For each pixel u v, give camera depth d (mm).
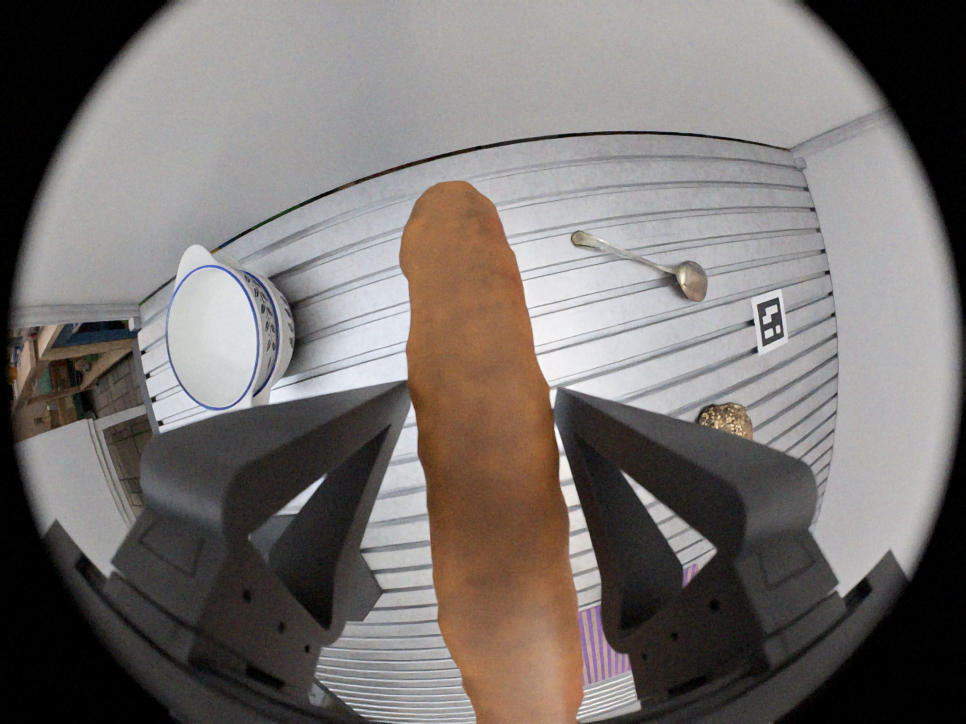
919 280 142
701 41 132
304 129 193
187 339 254
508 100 236
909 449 178
